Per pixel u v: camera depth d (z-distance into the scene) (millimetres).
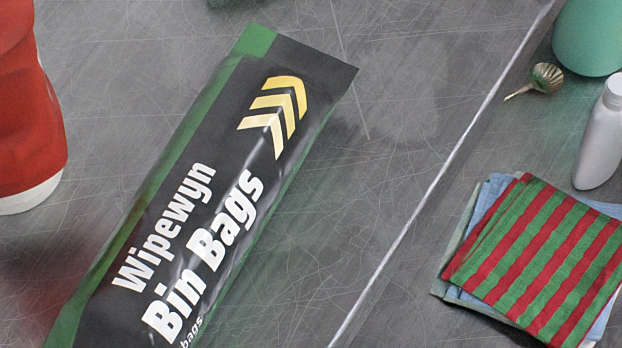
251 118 624
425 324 1309
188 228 599
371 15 713
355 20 712
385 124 684
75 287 601
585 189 1371
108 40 706
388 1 717
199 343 632
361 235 657
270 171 624
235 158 615
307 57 673
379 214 662
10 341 632
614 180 1378
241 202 613
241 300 642
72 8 715
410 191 667
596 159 1327
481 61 701
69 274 647
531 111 1414
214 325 636
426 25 711
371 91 693
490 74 697
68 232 657
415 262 1338
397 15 713
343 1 717
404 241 661
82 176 671
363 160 675
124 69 698
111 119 685
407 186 669
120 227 606
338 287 645
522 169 1384
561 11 1389
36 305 640
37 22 711
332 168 673
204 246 600
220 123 622
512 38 707
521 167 1385
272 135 625
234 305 640
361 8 715
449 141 680
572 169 1384
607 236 1326
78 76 697
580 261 1318
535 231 1333
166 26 710
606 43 1382
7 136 590
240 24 711
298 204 664
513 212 1343
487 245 1327
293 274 648
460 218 1359
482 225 1340
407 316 1312
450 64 700
